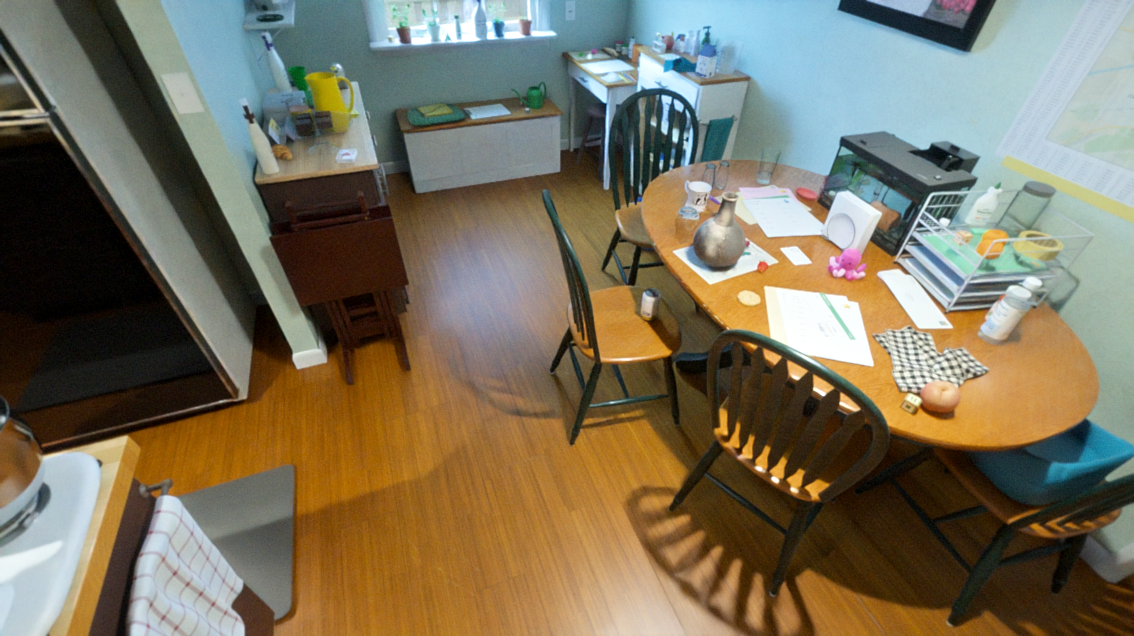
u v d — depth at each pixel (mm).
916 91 1928
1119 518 1650
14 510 746
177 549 988
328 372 2319
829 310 1542
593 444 2063
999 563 1501
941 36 1780
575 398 2240
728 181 2193
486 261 3006
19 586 729
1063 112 1539
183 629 941
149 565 896
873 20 1993
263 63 2761
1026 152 1649
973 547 1784
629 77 3301
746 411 1382
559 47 3722
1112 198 1483
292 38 3107
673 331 1913
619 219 2520
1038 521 1299
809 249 1806
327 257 1992
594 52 3672
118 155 1604
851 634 1569
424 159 3485
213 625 1033
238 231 1867
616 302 2046
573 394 2257
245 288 2500
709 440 2091
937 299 1607
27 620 697
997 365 1393
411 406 2185
